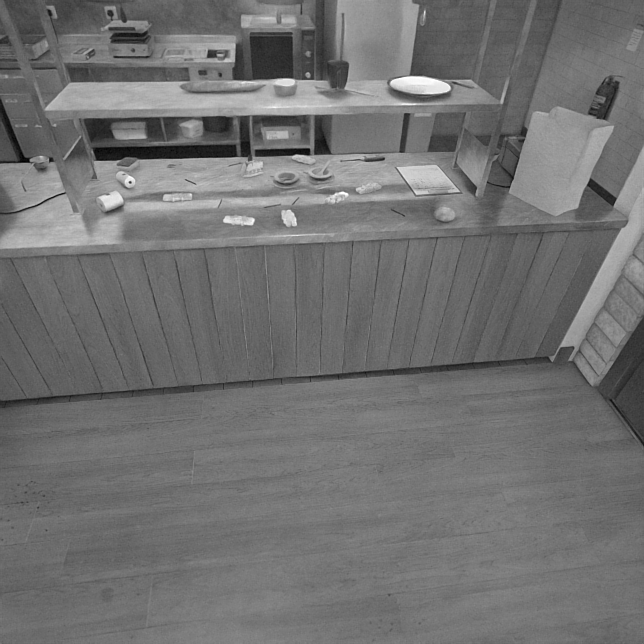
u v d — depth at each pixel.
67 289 1.850
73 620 1.591
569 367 2.547
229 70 3.812
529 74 4.809
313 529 1.846
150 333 2.058
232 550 1.777
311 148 4.373
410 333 2.275
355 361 2.358
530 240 1.990
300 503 1.924
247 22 3.828
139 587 1.673
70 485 1.957
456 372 2.497
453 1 1.631
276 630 1.584
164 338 2.089
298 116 4.787
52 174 2.136
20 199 1.951
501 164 2.339
